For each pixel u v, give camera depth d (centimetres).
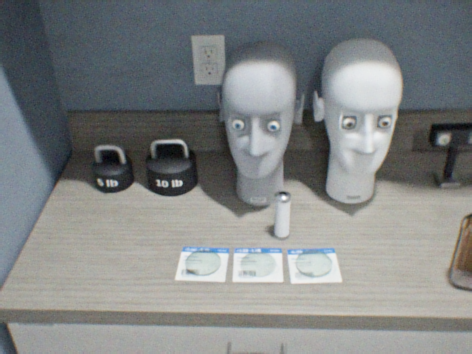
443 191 120.1
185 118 131.3
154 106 132.2
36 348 106.2
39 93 120.0
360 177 114.2
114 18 120.5
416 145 132.3
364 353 102.3
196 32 121.4
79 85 130.0
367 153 102.1
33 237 111.9
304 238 109.3
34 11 117.2
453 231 109.7
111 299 97.9
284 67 100.8
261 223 113.3
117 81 129.0
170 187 119.7
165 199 120.7
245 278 100.9
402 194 119.7
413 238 108.4
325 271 101.7
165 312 95.4
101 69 127.5
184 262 104.7
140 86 129.4
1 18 102.8
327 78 104.4
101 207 119.1
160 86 129.1
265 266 103.2
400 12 116.7
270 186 115.7
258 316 94.9
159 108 132.4
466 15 116.4
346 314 93.7
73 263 105.5
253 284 99.8
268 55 100.6
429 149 132.8
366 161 106.1
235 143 105.9
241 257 105.3
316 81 126.5
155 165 119.1
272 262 104.0
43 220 116.1
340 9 117.0
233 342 102.4
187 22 120.2
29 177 115.2
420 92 126.8
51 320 98.1
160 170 118.1
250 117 100.9
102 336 103.2
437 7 115.8
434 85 125.6
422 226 111.1
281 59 101.5
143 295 98.4
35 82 117.9
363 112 99.9
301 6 117.1
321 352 102.7
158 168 118.4
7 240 105.7
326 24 119.0
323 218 114.0
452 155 118.7
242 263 104.0
